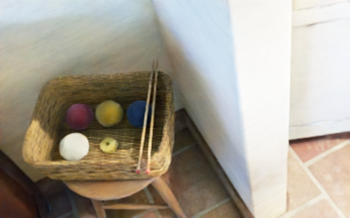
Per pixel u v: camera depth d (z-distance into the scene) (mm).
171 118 1115
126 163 999
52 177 1121
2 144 1344
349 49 1137
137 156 1127
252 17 705
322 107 1339
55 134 1206
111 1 1154
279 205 1365
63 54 1206
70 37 1177
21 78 1201
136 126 1148
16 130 1329
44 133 1160
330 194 1438
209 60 923
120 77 1162
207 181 1545
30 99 1267
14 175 1339
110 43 1252
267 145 1043
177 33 1098
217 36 786
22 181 1382
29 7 1063
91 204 1575
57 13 1108
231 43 735
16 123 1309
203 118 1334
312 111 1353
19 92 1232
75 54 1224
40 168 1063
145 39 1299
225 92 925
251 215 1336
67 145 1107
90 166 1030
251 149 1022
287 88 903
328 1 1002
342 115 1382
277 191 1276
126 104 1233
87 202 1583
